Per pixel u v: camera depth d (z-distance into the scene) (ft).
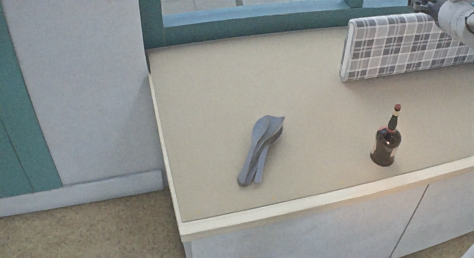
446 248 4.590
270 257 3.402
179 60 4.178
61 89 3.848
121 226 4.736
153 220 4.816
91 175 4.712
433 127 3.598
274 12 4.469
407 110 3.748
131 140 4.526
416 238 4.024
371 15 4.761
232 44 4.402
